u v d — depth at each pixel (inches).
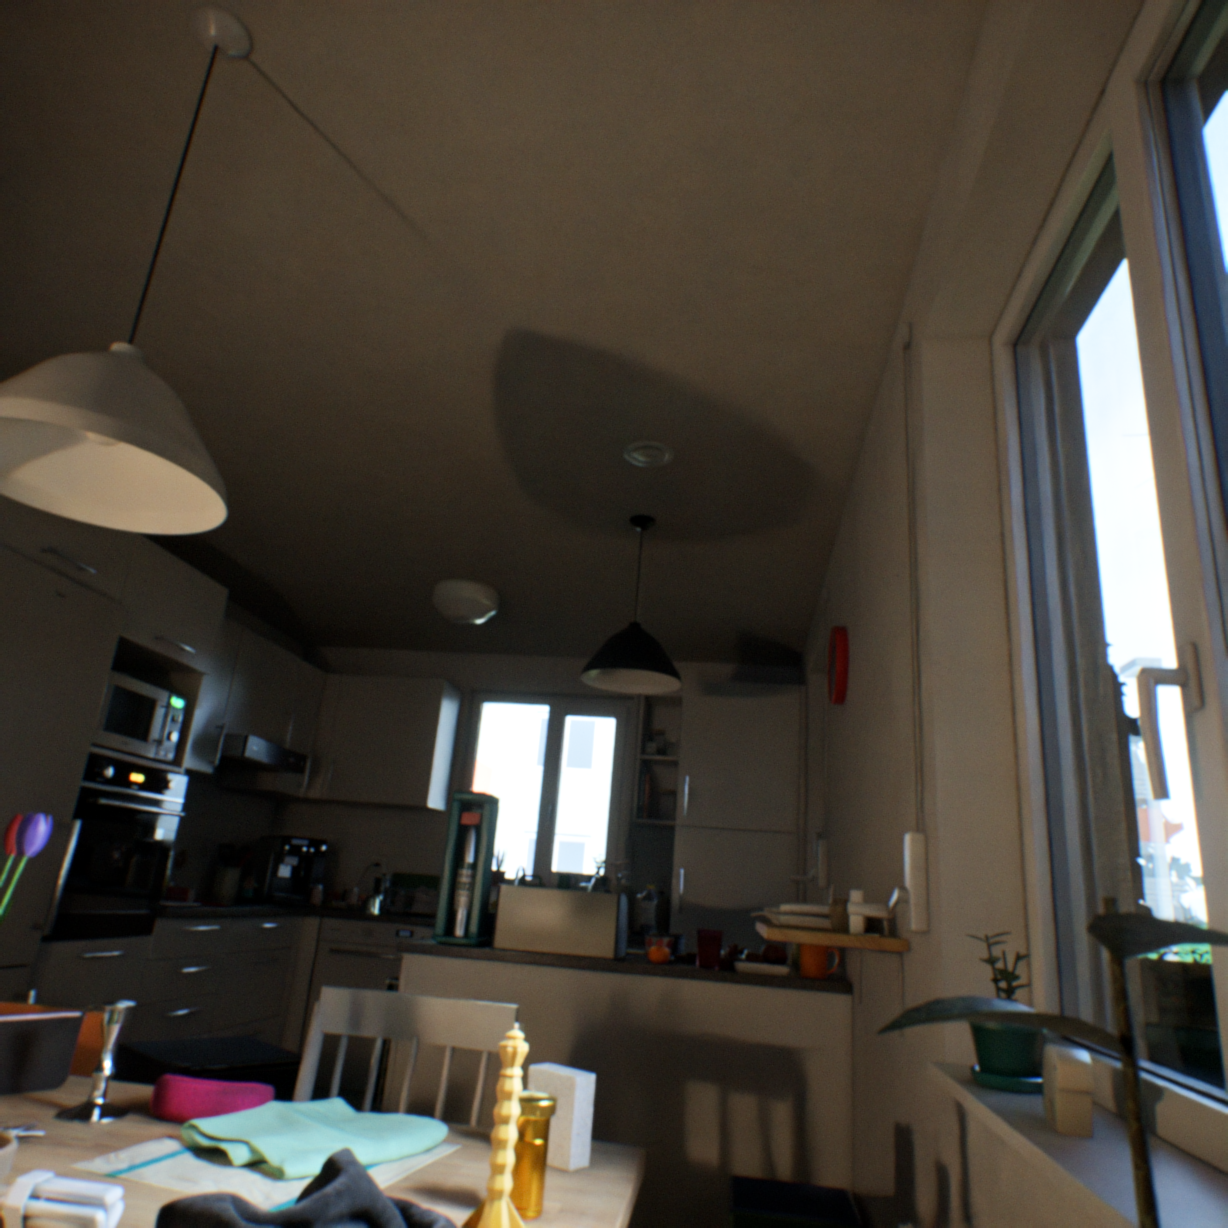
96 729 117.46
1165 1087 37.74
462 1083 97.49
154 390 47.38
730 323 83.98
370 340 91.24
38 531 105.07
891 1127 70.81
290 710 184.70
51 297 88.33
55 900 105.08
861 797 94.39
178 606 131.82
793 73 58.28
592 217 72.18
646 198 69.76
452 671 210.89
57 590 106.60
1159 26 40.03
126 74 62.35
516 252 76.87
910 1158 63.22
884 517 85.50
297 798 195.84
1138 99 42.40
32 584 102.79
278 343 93.05
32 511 104.08
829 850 123.88
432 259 78.58
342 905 176.70
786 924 78.94
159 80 62.63
